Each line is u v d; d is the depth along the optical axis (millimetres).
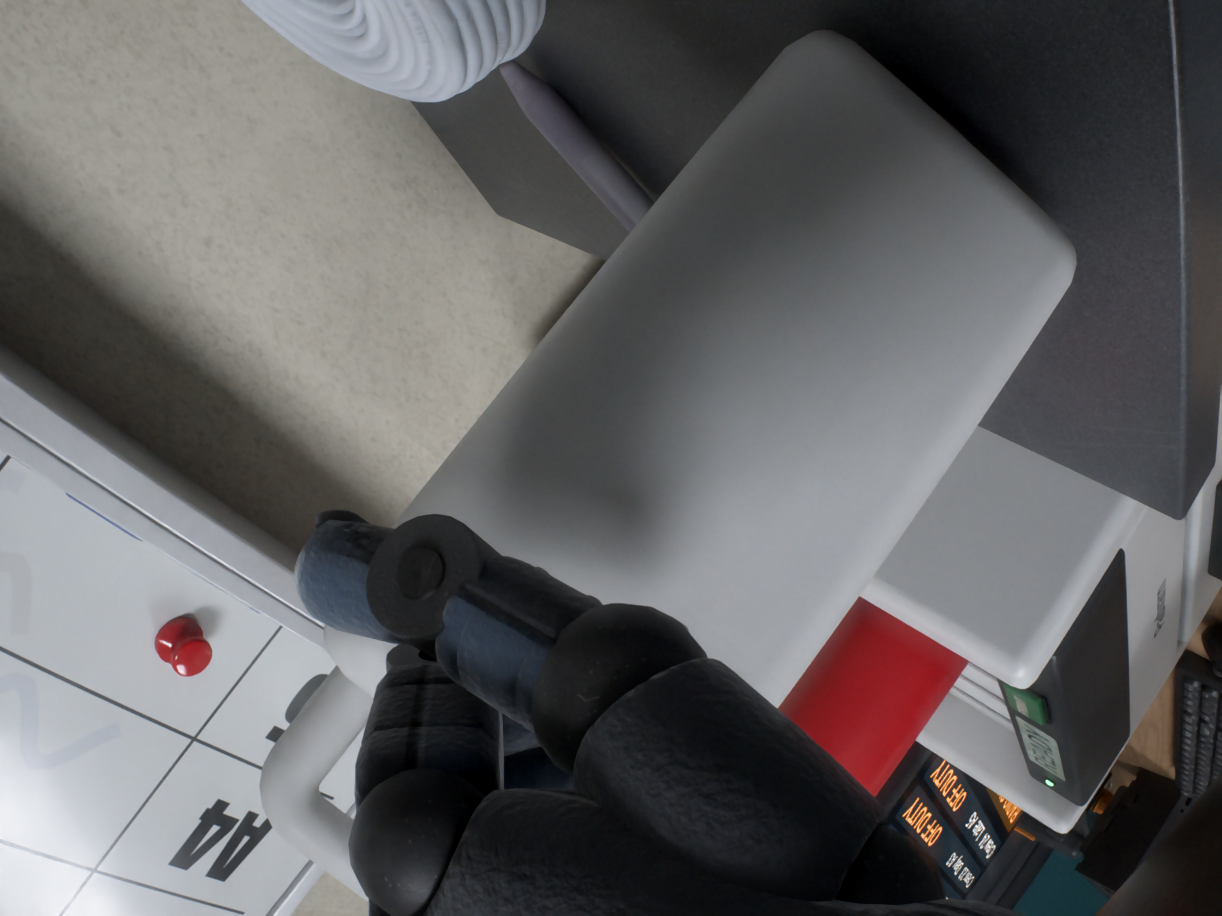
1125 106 229
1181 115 221
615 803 117
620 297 238
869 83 250
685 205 242
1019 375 373
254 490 596
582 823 116
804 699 571
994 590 466
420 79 350
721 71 337
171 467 541
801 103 246
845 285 245
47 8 415
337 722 260
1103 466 384
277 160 523
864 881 107
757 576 237
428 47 325
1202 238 262
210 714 617
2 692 514
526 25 338
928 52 262
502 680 134
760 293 242
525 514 230
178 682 592
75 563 517
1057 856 2851
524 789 124
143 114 466
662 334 237
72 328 485
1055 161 264
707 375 238
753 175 243
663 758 115
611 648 127
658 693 122
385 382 629
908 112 251
